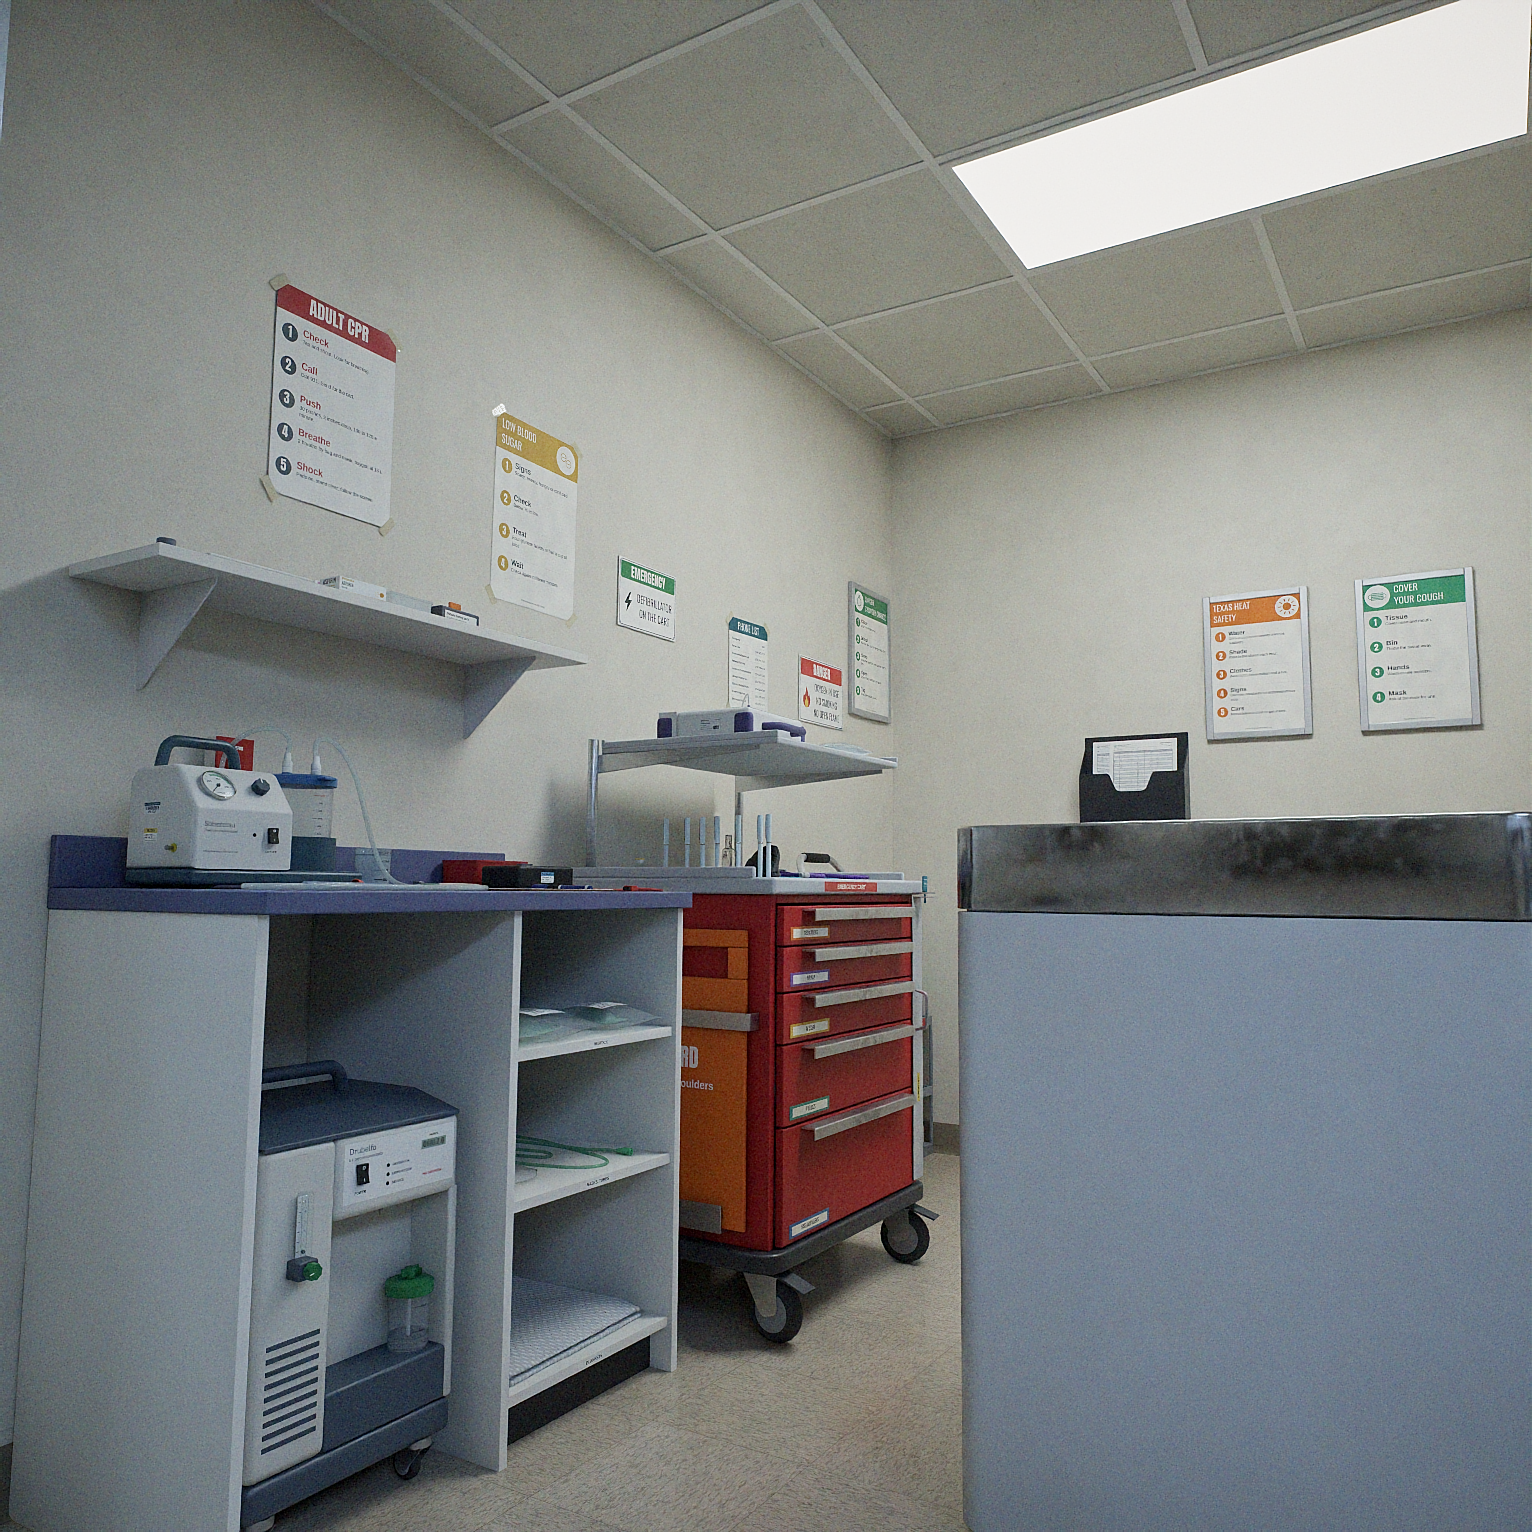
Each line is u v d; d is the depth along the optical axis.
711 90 2.551
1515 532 3.415
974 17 2.332
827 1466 1.883
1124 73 2.489
